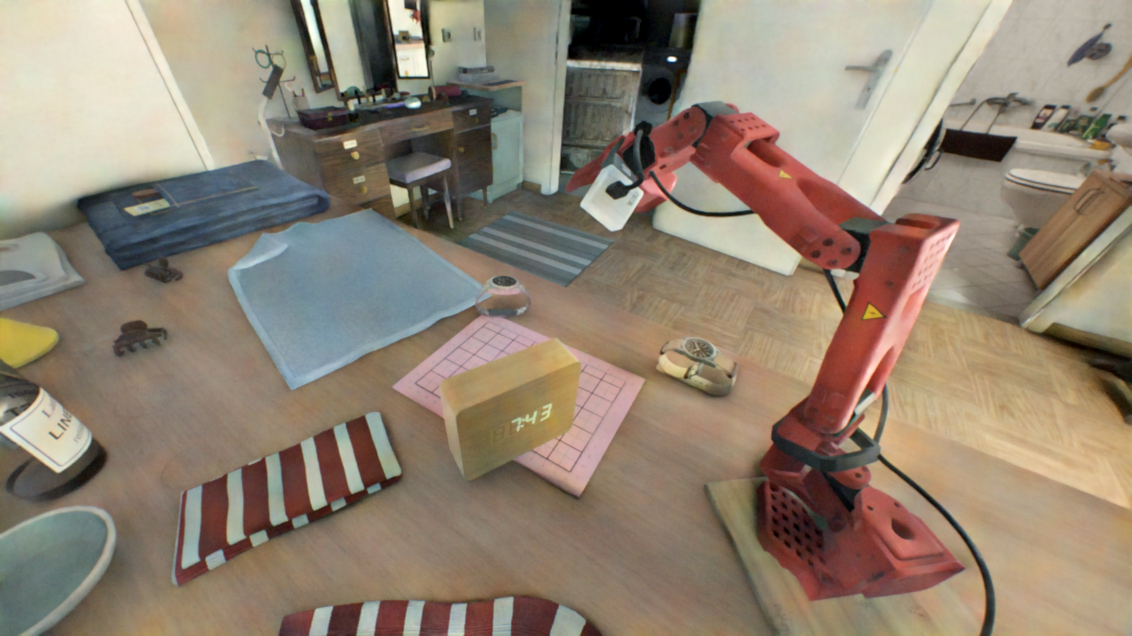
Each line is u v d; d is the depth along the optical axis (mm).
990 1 1608
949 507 360
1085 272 1819
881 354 244
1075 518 355
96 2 675
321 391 446
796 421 294
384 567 309
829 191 263
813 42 1844
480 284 614
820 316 2072
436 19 2564
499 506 349
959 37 1698
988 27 1633
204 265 648
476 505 349
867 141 2028
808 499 324
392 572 307
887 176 2042
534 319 560
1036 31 3040
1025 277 2447
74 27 666
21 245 648
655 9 4945
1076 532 345
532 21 2682
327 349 493
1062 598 305
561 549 323
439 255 695
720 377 480
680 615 290
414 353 499
